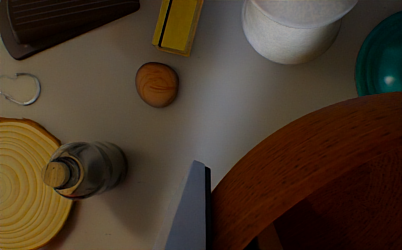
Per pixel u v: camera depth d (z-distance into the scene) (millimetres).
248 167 110
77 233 380
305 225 171
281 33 302
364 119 100
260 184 100
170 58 378
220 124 371
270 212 93
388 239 176
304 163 96
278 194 95
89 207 380
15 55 387
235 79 371
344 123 101
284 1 241
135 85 375
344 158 92
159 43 356
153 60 379
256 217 95
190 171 116
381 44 352
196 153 373
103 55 384
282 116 366
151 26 380
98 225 379
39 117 388
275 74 368
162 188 374
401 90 339
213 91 373
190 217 99
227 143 370
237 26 373
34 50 385
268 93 368
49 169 280
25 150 377
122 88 381
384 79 347
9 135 379
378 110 102
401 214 171
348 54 363
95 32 385
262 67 370
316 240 177
